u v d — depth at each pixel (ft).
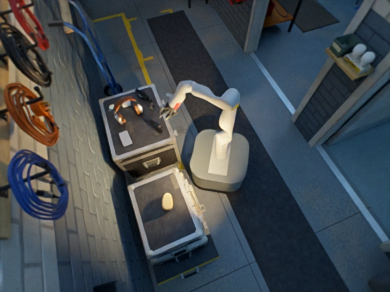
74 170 3.446
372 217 6.236
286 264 5.724
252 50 9.112
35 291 1.869
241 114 7.825
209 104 8.032
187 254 5.410
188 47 9.375
